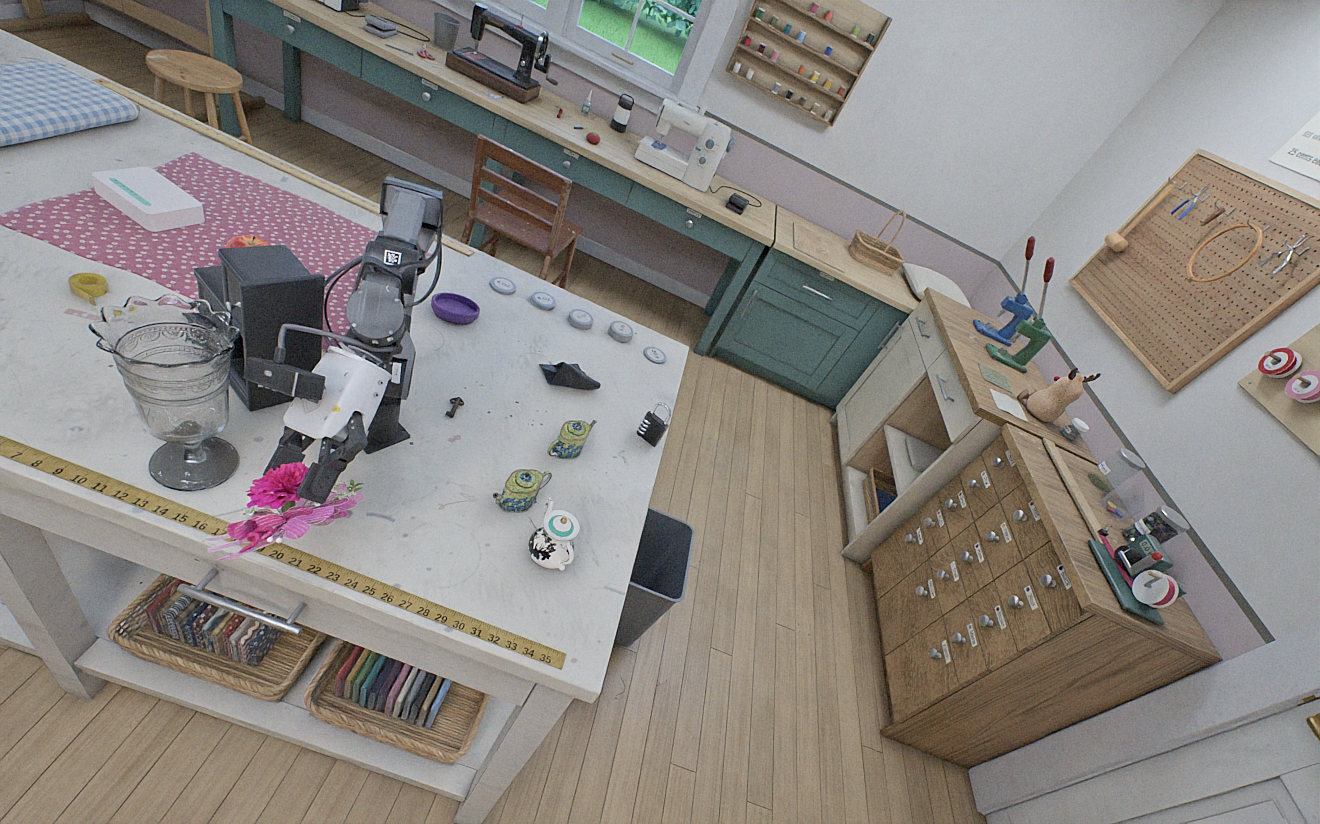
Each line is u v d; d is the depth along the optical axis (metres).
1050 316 2.633
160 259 1.036
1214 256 1.955
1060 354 2.474
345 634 0.870
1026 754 1.852
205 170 1.261
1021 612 1.634
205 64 2.472
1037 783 1.780
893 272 3.176
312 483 0.630
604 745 1.625
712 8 2.723
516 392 1.155
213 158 1.303
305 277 0.807
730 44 2.812
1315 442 1.482
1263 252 1.804
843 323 3.016
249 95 3.354
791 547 2.477
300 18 2.570
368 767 1.269
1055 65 2.648
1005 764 1.906
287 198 1.305
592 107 3.092
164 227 1.085
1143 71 2.609
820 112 2.915
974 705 1.785
